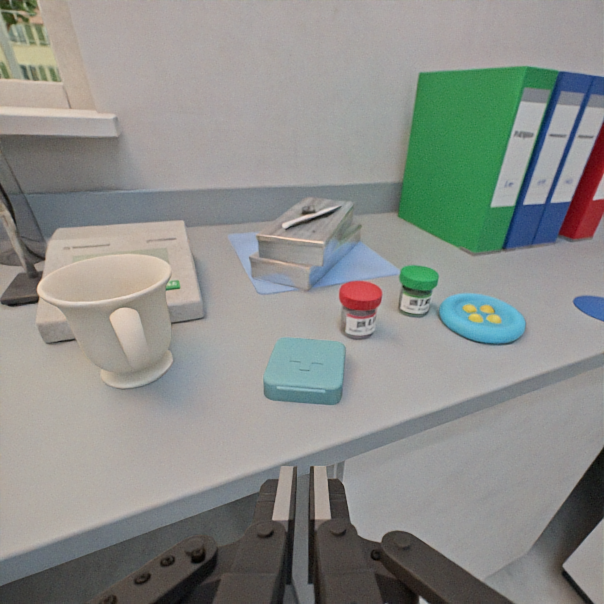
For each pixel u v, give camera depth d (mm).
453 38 798
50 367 360
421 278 455
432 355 413
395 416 329
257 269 542
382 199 913
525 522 779
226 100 680
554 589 982
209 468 273
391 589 94
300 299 510
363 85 770
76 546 235
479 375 387
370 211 917
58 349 385
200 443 292
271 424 313
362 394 351
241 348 404
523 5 825
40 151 607
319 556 93
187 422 310
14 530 228
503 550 832
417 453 395
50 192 641
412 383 369
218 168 735
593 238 850
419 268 482
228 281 547
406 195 863
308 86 726
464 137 665
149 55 602
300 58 695
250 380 360
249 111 706
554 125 612
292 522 110
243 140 728
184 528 1065
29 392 329
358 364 391
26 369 355
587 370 446
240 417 318
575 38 927
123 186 683
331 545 98
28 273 485
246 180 770
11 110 557
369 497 402
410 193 847
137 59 598
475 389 367
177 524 1073
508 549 849
